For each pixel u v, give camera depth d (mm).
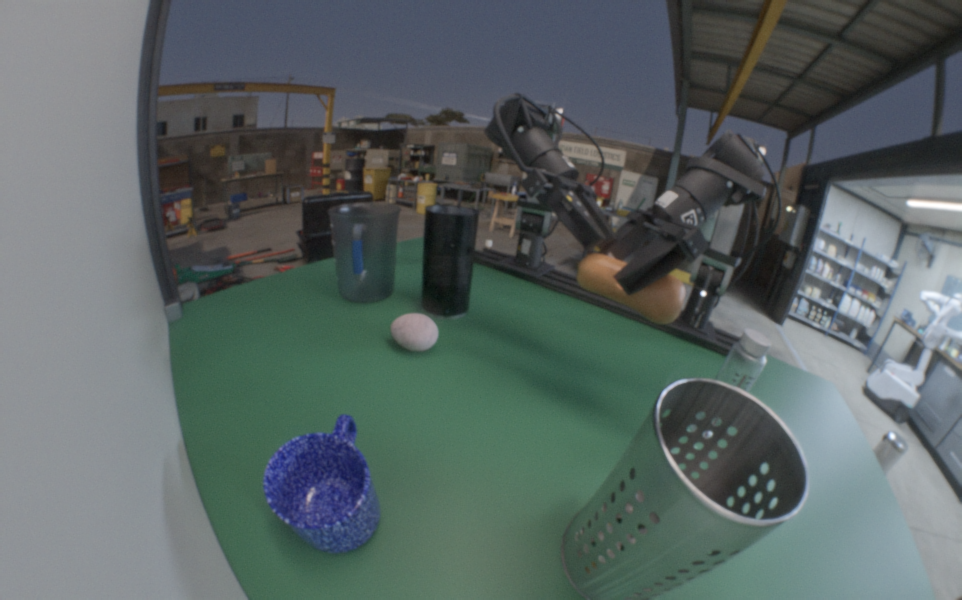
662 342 575
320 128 8036
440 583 166
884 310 2008
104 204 116
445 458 290
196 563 76
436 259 511
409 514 222
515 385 417
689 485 99
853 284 2427
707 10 1500
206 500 156
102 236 112
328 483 223
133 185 222
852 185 1699
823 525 154
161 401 181
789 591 105
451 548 198
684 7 1483
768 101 2873
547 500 254
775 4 621
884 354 1896
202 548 97
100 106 78
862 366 2024
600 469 292
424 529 211
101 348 85
